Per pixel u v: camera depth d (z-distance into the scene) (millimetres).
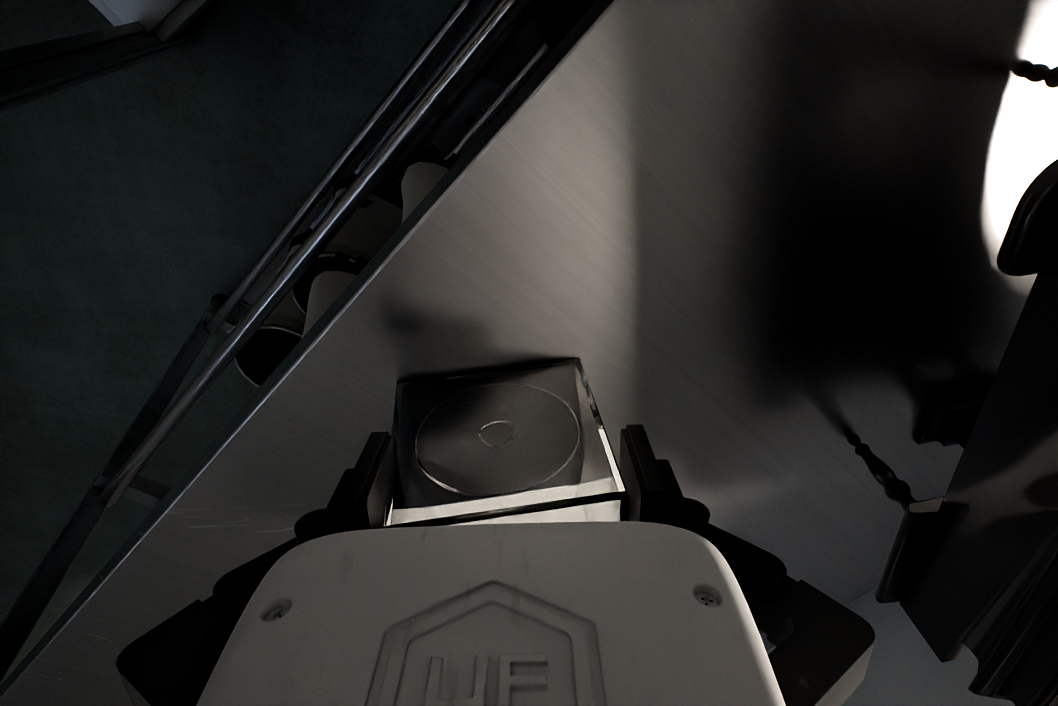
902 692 360
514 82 1011
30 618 673
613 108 188
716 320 242
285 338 953
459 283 215
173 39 941
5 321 1257
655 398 261
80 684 317
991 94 204
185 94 1068
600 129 191
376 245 847
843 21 183
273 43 1043
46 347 1304
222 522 265
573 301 227
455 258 209
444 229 202
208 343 1358
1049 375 165
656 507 162
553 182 199
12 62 606
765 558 144
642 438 186
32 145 1077
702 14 176
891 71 194
